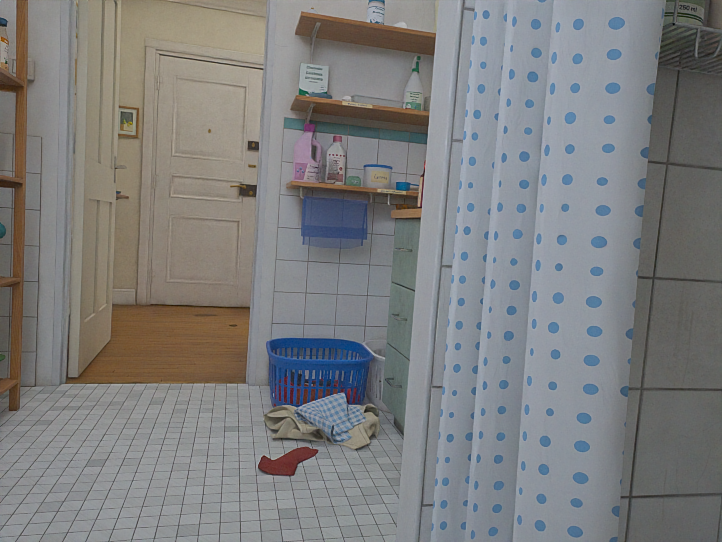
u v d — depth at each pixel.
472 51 0.536
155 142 4.454
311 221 2.505
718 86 0.709
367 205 2.558
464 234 0.548
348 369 2.168
